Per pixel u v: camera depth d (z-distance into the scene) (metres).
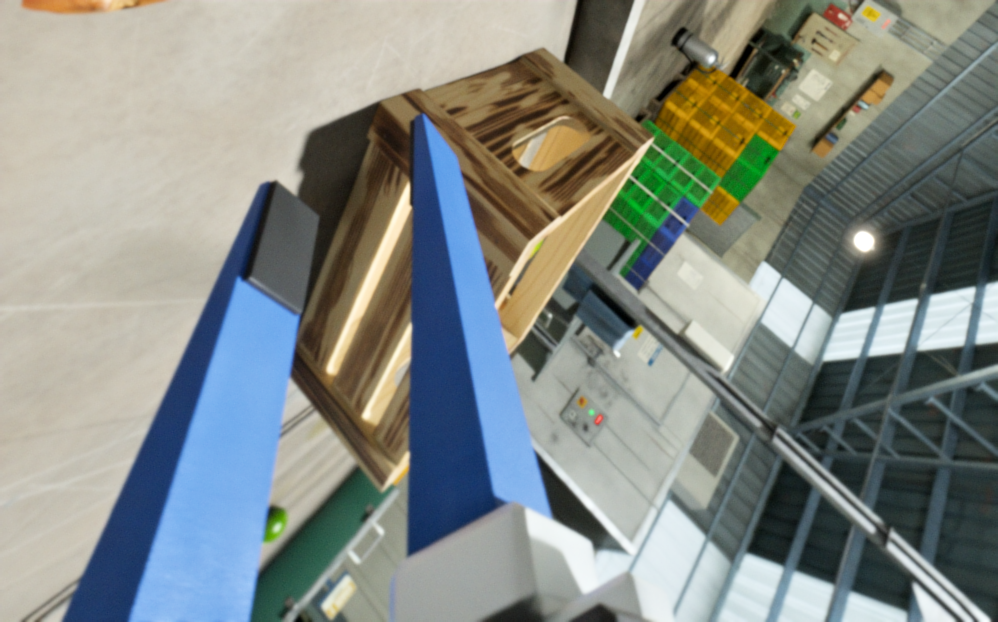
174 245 0.362
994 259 7.968
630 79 4.216
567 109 0.587
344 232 0.516
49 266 0.296
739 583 7.076
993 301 7.357
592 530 5.812
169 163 0.319
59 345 0.334
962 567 5.150
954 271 8.458
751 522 7.538
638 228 4.634
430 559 0.073
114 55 0.257
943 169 9.421
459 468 0.084
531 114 0.548
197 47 0.289
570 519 6.436
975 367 6.762
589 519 5.558
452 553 0.073
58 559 0.474
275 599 1.075
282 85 0.355
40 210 0.273
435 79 0.504
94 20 0.241
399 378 1.063
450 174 0.151
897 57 8.721
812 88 10.053
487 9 0.505
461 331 0.101
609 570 6.901
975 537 5.241
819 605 5.968
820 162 10.867
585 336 6.122
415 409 0.092
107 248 0.320
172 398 0.106
